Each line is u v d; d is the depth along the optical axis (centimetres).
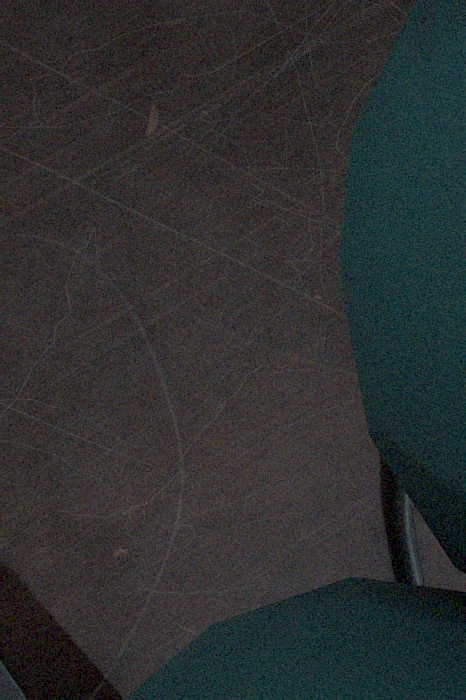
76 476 41.4
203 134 39.8
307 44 40.0
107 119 38.8
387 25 40.7
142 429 41.7
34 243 39.1
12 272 39.1
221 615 44.3
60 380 40.4
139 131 39.2
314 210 41.5
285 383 42.8
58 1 37.5
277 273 41.7
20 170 38.4
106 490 41.8
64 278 39.6
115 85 38.6
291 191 41.1
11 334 39.6
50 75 37.9
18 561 41.6
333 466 44.1
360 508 44.9
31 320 39.7
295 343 42.5
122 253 40.0
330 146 41.1
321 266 42.1
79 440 41.1
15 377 40.0
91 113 38.6
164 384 41.5
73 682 43.3
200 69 39.2
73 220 39.3
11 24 37.2
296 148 40.8
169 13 38.5
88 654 43.2
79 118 38.5
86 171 39.0
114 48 38.3
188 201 40.2
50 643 42.6
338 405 43.6
